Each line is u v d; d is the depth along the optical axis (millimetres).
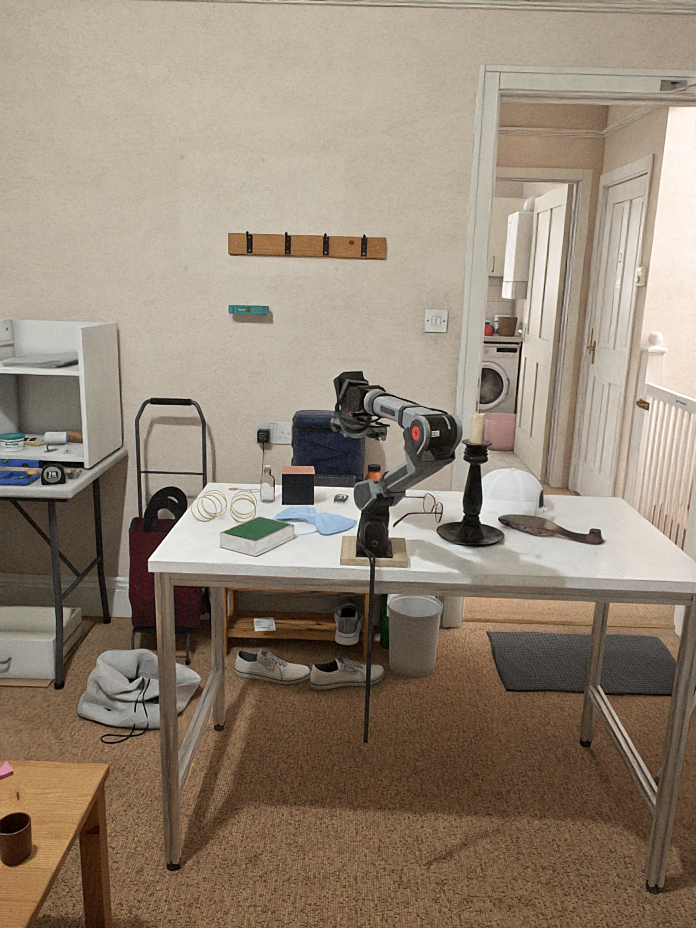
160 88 2605
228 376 2844
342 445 2655
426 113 2609
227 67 2585
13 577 3047
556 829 1946
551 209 5293
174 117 2626
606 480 4546
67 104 2622
